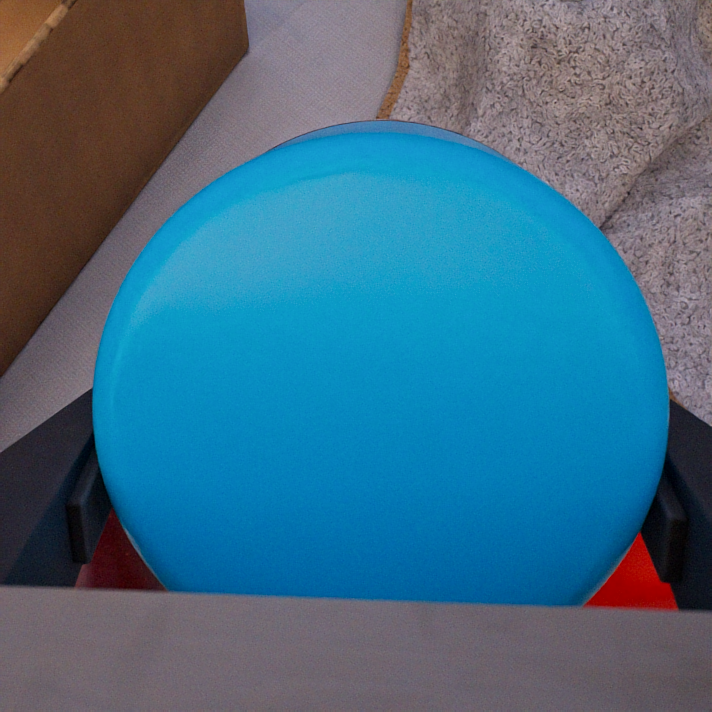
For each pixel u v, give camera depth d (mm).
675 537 111
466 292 109
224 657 61
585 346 108
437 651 60
